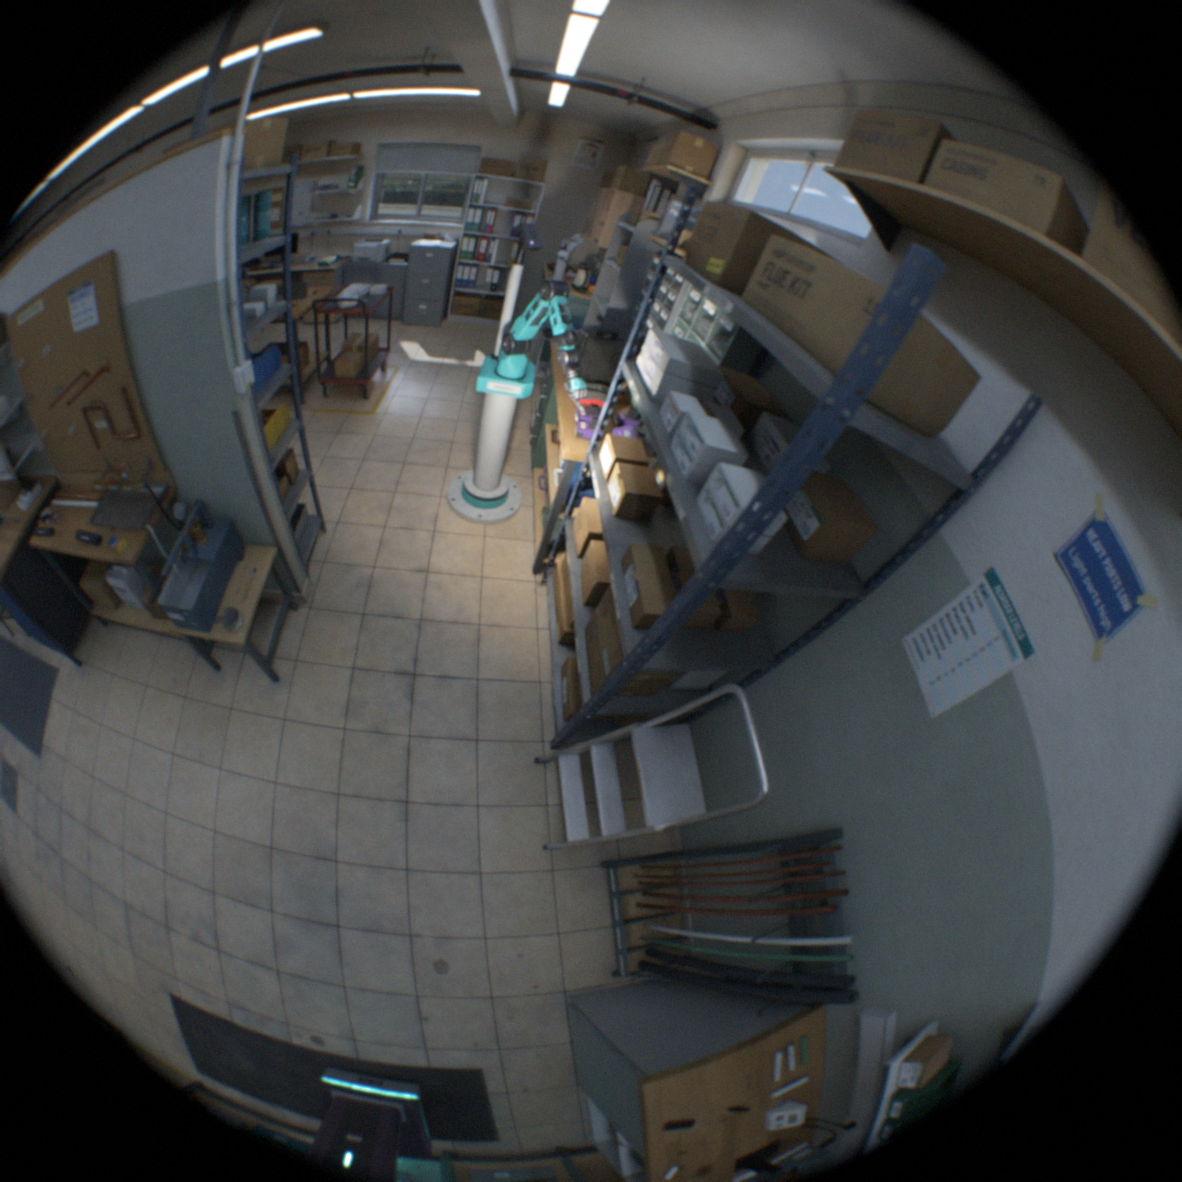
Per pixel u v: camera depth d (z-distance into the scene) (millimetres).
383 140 2457
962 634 602
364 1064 548
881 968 455
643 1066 465
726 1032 564
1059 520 379
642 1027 703
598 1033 693
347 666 1715
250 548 1426
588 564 1604
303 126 1914
